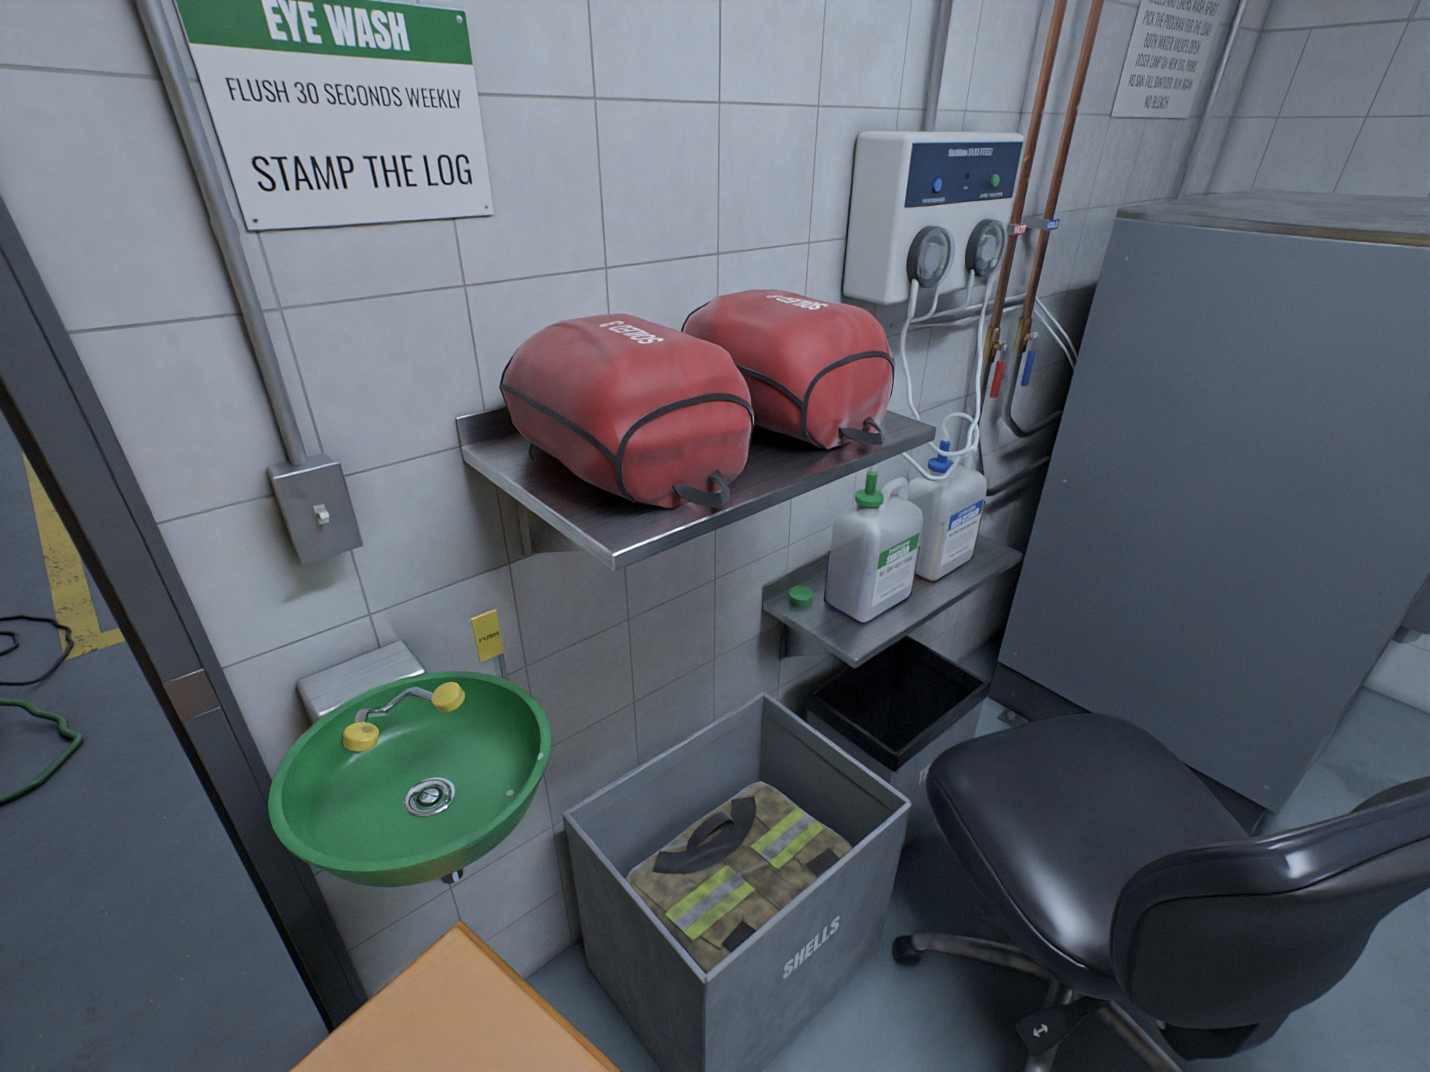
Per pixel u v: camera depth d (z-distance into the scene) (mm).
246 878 1742
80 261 665
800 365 917
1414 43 1904
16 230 626
